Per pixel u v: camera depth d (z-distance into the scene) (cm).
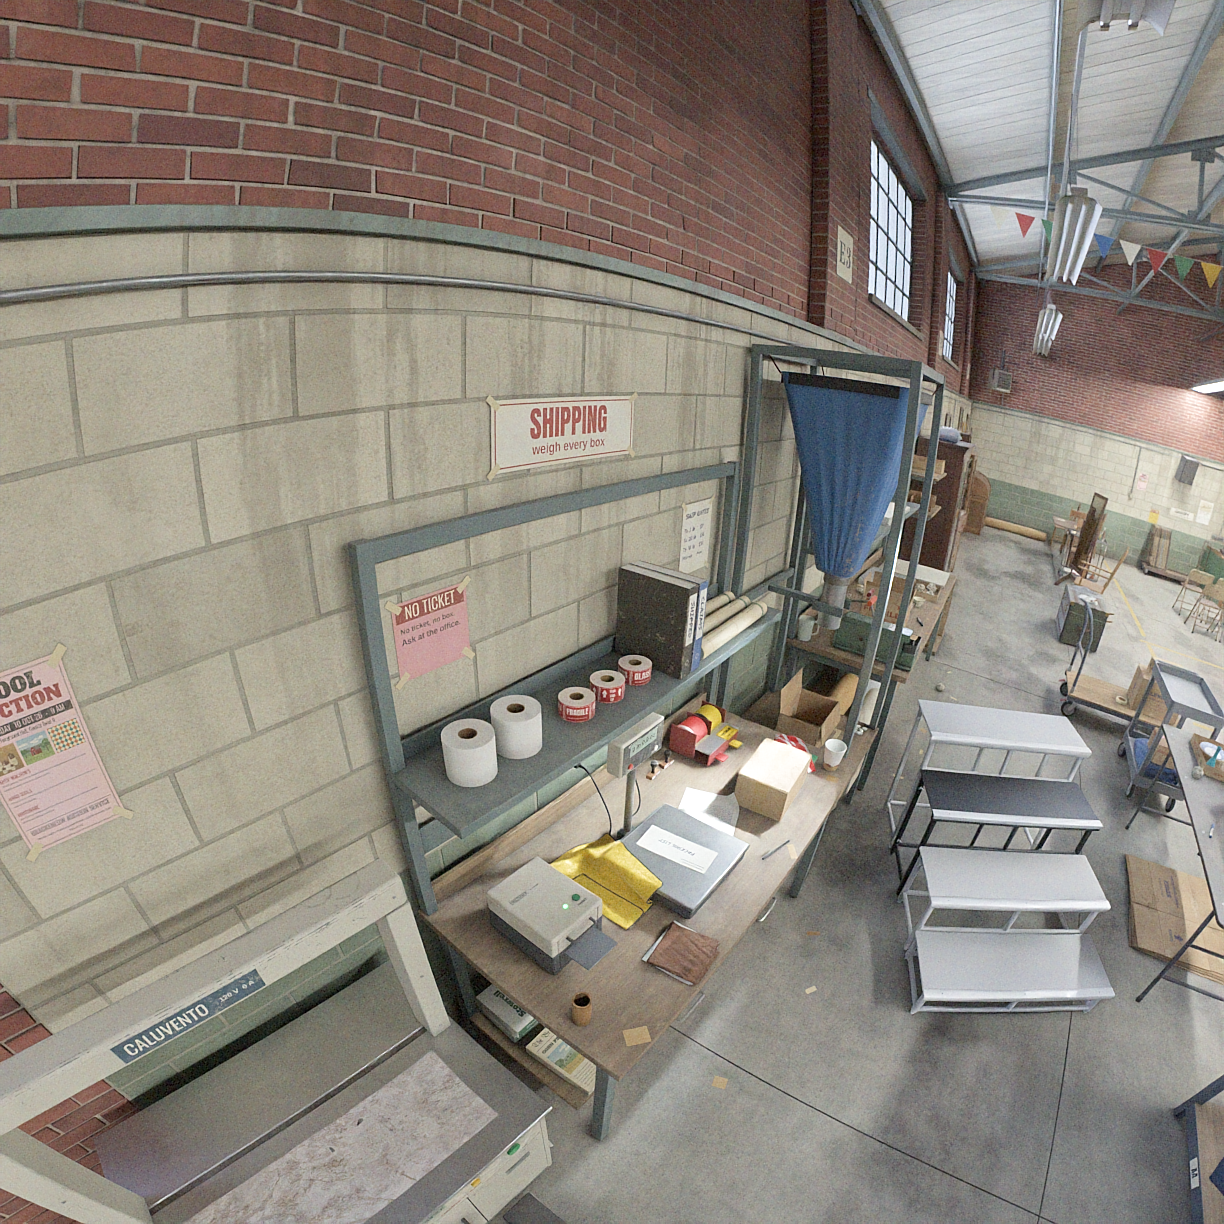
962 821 223.2
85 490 67.9
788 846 182.0
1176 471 768.7
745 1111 157.7
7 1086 41.9
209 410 81.3
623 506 181.2
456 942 144.0
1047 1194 104.4
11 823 65.1
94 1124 77.7
